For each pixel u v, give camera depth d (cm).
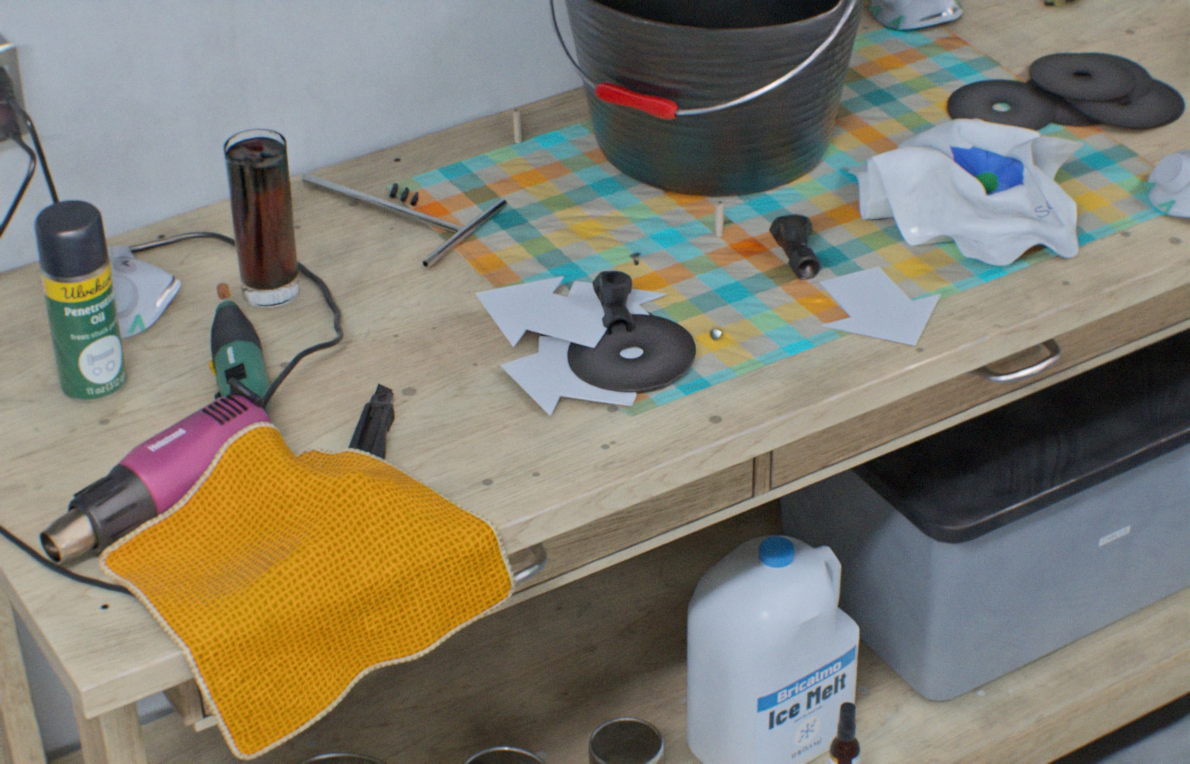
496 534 225.1
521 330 245.0
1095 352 270.6
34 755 278.6
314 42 269.1
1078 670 307.8
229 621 214.5
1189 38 297.9
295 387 243.1
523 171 274.4
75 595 218.6
